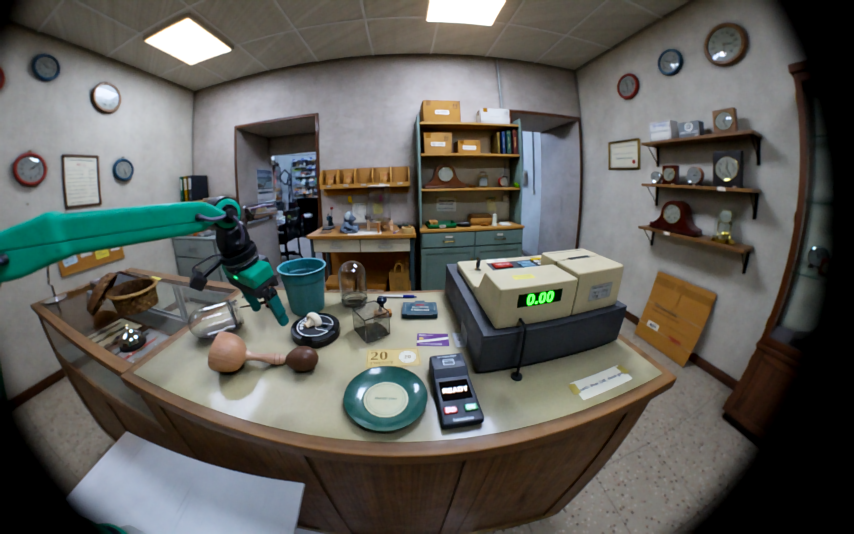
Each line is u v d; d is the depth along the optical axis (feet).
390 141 7.444
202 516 0.489
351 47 6.412
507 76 7.027
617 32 4.025
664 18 2.756
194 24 3.618
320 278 2.246
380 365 1.513
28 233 0.228
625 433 0.924
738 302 1.816
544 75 6.958
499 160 7.377
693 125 2.677
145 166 5.379
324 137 7.465
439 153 6.660
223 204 0.966
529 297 1.311
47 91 1.875
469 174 7.465
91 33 2.253
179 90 6.431
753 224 1.679
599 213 6.587
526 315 1.330
